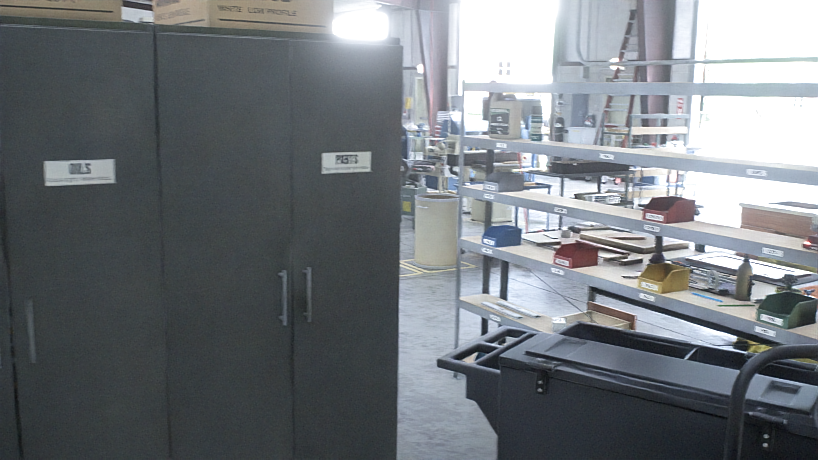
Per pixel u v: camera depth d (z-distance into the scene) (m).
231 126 2.663
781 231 5.794
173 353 2.675
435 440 4.110
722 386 2.248
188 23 2.923
